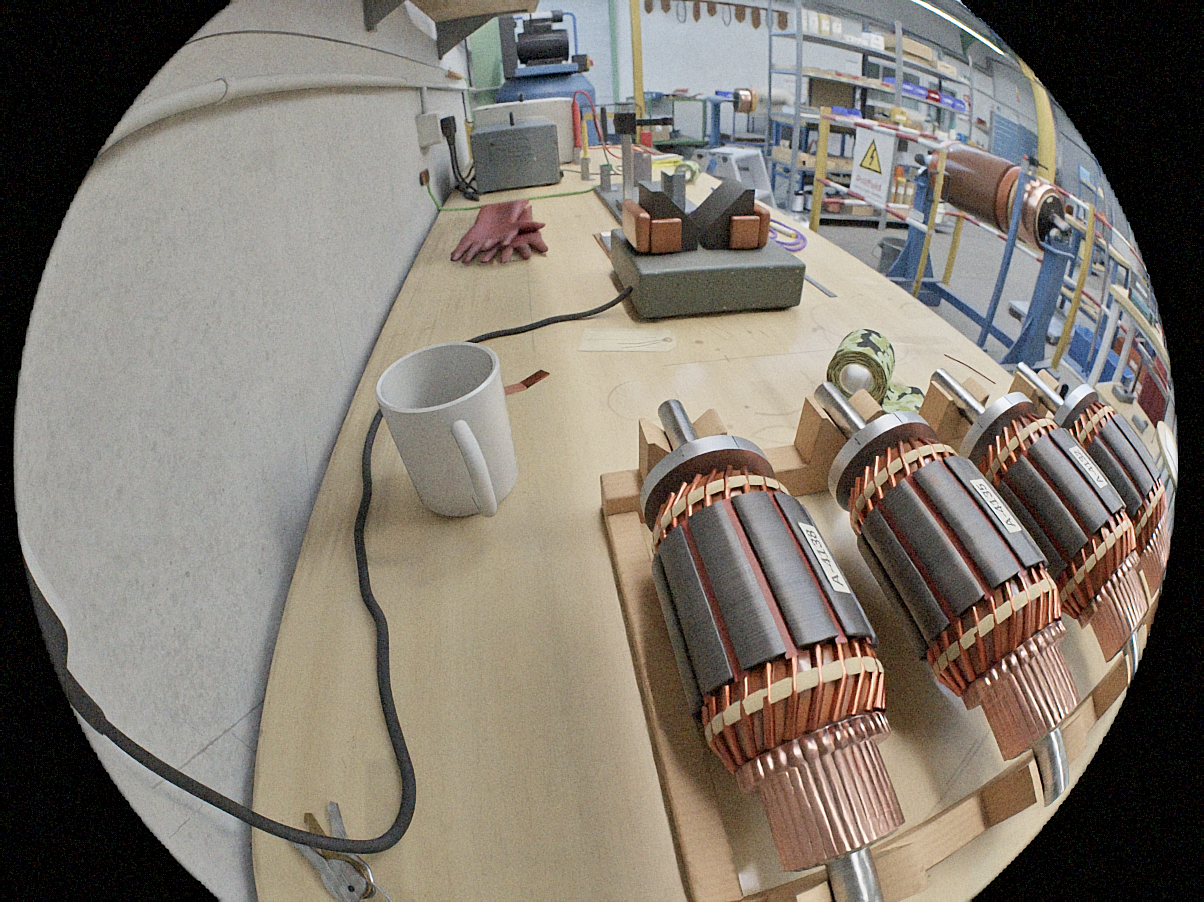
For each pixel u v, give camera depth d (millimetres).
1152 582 158
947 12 4688
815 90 3261
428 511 341
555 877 168
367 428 421
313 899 144
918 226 1594
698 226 521
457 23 1129
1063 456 203
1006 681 146
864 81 2772
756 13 5967
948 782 173
